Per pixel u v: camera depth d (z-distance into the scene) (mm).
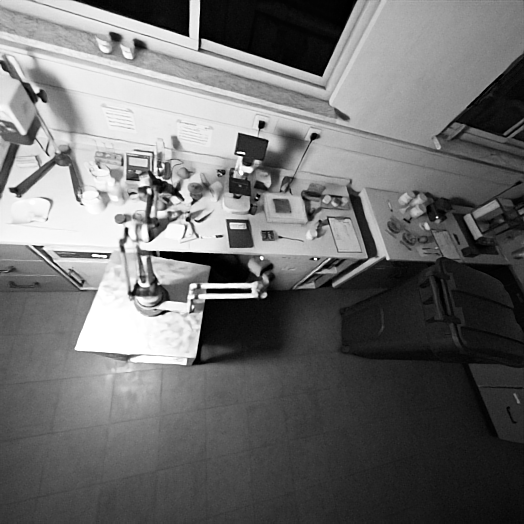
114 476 1539
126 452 1603
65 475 1476
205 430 1784
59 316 1799
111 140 1439
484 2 1062
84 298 1897
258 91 1255
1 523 1329
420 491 2068
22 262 1324
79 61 1083
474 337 1364
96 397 1672
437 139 1680
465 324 1361
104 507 1470
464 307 1414
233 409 1895
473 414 2551
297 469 1859
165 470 1625
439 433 2343
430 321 1507
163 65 1108
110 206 1329
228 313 2197
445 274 1510
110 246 1245
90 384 1691
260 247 1520
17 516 1355
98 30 1046
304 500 1792
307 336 2340
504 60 1291
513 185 2278
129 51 1027
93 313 1061
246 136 1178
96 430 1602
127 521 1475
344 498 1875
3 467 1414
